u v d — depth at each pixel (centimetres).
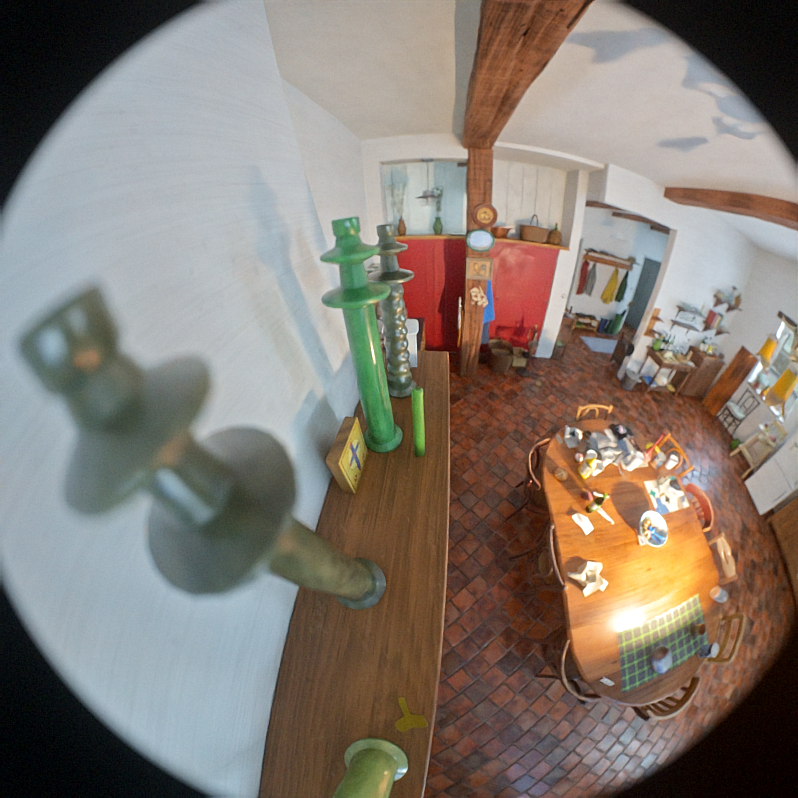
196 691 7.3
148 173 8.8
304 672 18.3
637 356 302.6
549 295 322.3
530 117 101.5
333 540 34.0
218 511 7.0
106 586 6.0
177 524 6.2
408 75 65.3
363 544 33.6
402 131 150.9
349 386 54.5
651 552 95.2
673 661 38.4
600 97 50.1
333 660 20.2
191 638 10.6
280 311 32.0
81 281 6.7
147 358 13.5
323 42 31.2
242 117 16.0
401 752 9.8
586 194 220.6
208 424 20.0
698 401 283.0
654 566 88.0
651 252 334.9
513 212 275.7
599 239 355.4
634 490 130.6
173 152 10.1
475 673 105.7
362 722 13.4
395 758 8.9
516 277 313.6
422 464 44.5
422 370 66.1
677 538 94.8
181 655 8.6
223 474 7.8
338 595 19.7
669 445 230.8
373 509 38.1
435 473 42.9
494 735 62.9
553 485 145.6
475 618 139.6
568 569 103.3
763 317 133.2
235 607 17.1
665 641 50.6
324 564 14.8
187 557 5.8
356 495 40.1
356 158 166.4
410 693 17.0
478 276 259.2
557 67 39.2
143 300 12.6
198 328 18.9
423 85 76.0
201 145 12.8
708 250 157.8
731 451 192.7
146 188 9.4
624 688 40.8
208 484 6.9
